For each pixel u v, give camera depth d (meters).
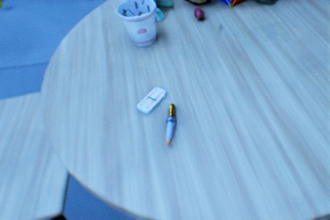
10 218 0.677
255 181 0.410
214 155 0.441
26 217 0.676
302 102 0.505
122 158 0.446
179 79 0.559
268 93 0.523
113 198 0.405
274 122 0.478
